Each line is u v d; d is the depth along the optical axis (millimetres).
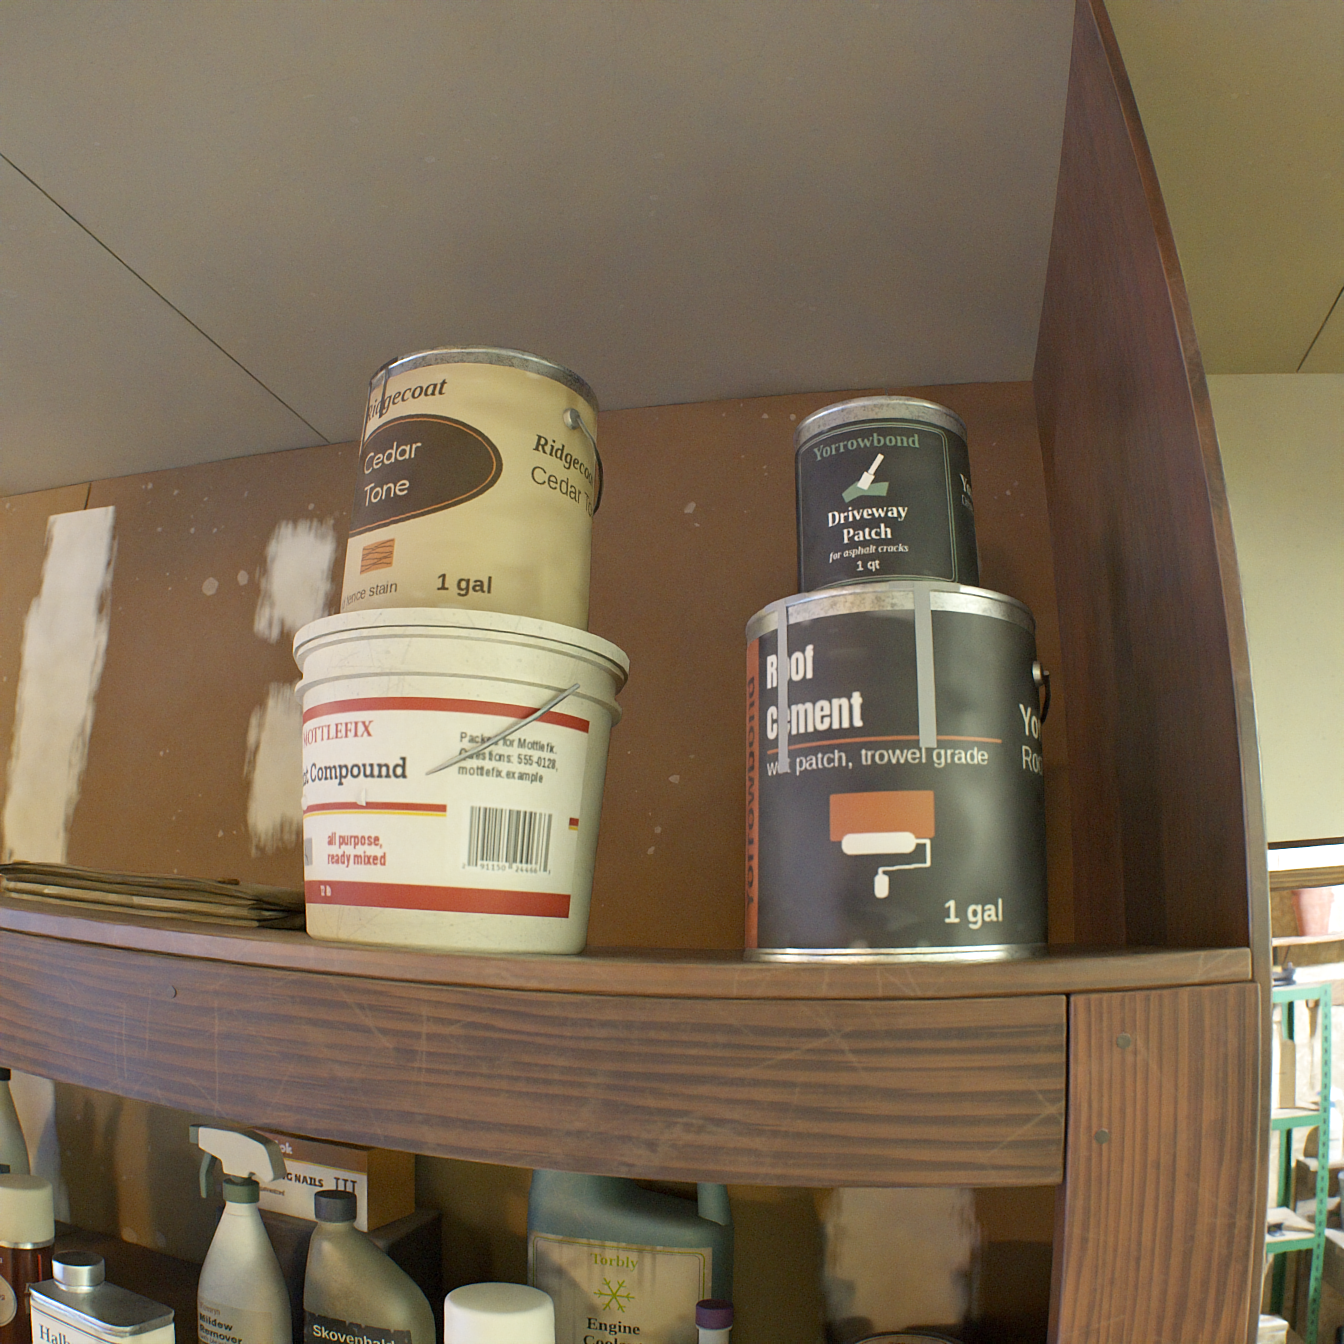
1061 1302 392
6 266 932
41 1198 754
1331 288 929
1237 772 461
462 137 809
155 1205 1136
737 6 671
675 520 1221
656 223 927
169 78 712
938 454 594
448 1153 474
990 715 525
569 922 625
